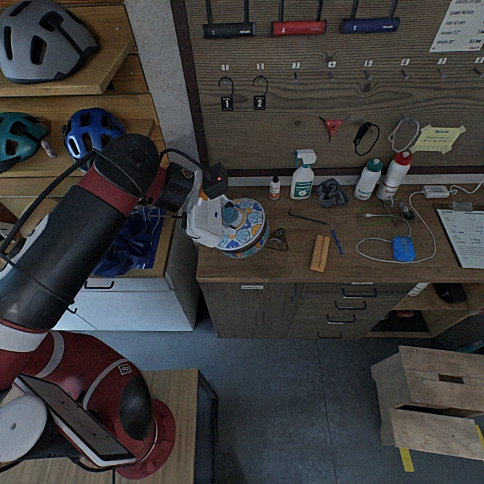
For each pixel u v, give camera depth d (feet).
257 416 5.079
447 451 4.097
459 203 3.975
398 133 3.454
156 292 4.285
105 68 2.402
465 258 3.493
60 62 2.228
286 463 4.669
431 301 4.595
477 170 3.981
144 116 3.475
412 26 2.660
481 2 2.497
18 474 2.803
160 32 2.810
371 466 4.605
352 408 5.097
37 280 1.128
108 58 2.529
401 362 4.313
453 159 3.871
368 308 4.265
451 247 3.602
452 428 4.257
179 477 2.741
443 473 4.520
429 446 4.139
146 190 1.437
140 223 4.064
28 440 1.314
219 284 3.731
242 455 4.754
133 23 2.755
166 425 2.972
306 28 2.575
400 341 5.762
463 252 3.547
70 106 3.392
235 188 4.418
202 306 6.381
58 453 1.553
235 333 5.368
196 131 3.584
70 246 1.186
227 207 2.336
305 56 2.887
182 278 4.745
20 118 3.021
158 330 5.741
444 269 3.428
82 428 1.615
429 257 3.522
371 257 3.568
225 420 5.061
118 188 1.303
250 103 3.300
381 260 3.522
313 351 5.709
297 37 2.754
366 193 4.045
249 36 2.664
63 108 3.414
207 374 5.528
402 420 4.341
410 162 3.637
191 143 3.848
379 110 3.333
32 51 2.131
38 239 1.167
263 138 3.674
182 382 3.242
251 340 5.887
